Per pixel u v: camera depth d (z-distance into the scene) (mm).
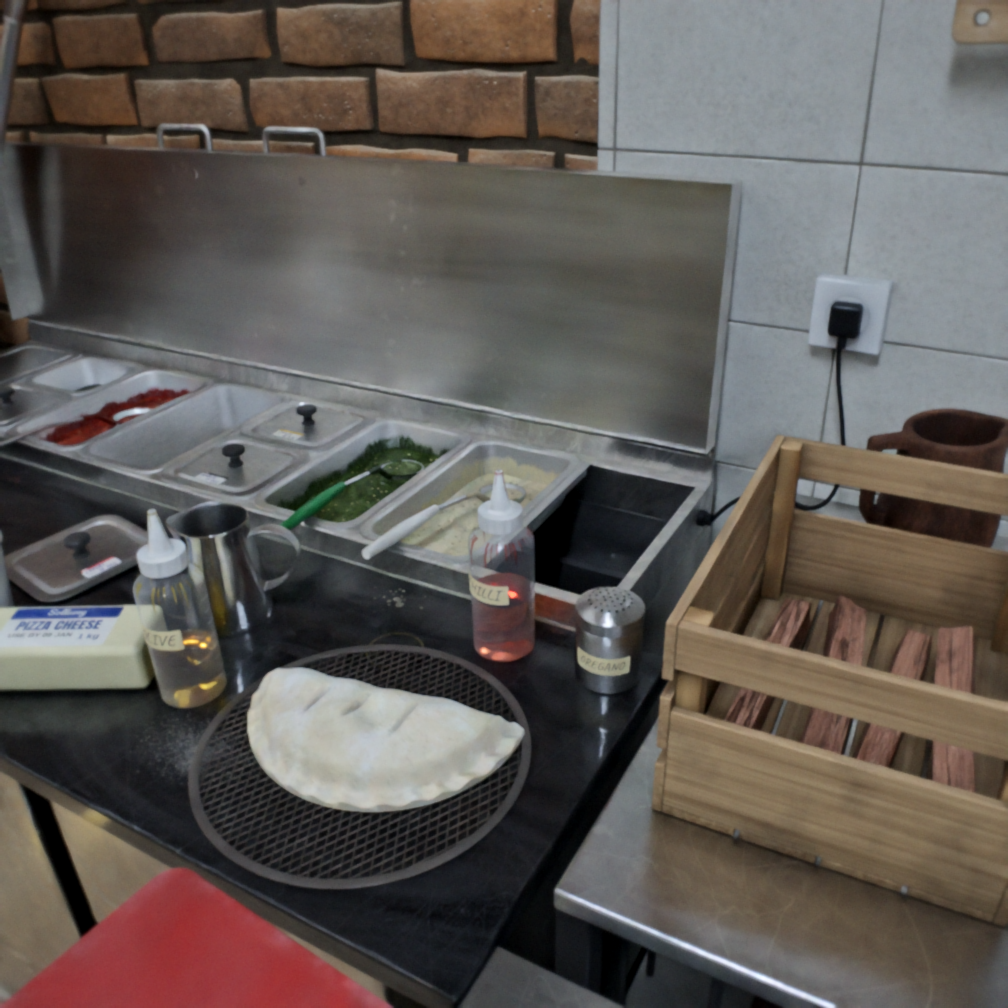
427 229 1327
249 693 945
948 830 635
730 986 1019
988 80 938
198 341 1652
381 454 1450
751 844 725
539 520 1267
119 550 1196
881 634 942
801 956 637
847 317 1064
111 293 1718
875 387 1137
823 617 971
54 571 1154
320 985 442
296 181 1408
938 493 886
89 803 820
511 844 770
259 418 1480
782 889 687
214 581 1003
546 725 896
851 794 659
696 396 1224
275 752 848
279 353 1565
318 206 1406
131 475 1325
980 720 586
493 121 1238
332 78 1329
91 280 1732
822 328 1108
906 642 885
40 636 948
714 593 766
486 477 1383
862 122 1015
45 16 1562
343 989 440
